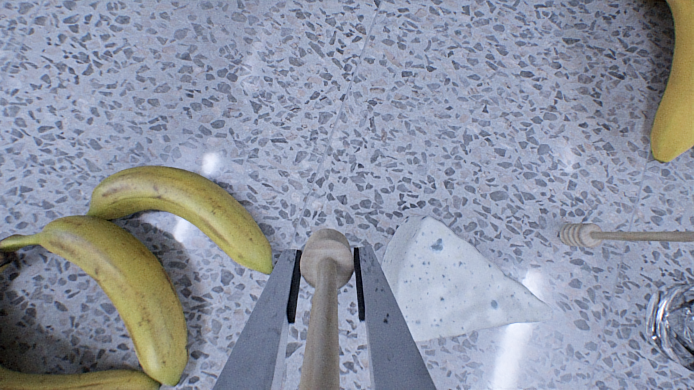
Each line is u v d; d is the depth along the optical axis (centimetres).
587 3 30.8
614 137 29.6
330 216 27.7
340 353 26.6
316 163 28.1
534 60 30.0
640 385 27.5
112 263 21.9
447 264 21.0
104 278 21.8
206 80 28.3
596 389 27.3
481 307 20.8
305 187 27.8
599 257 28.4
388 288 10.6
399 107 28.9
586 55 30.3
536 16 30.4
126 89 27.9
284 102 28.5
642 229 28.9
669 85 25.1
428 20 29.9
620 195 29.1
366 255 12.3
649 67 30.5
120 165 27.3
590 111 29.8
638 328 28.0
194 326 26.3
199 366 26.0
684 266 28.7
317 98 28.6
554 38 30.3
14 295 25.9
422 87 29.2
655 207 29.1
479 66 29.7
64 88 27.7
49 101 27.5
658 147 26.5
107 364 25.7
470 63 29.7
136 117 27.7
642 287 28.4
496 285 20.9
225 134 27.9
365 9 29.7
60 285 26.1
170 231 26.9
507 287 21.0
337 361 5.4
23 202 26.6
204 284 26.6
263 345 8.8
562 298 27.9
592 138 29.5
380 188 28.1
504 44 30.0
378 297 10.3
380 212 27.9
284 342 9.5
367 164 28.3
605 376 27.4
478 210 28.3
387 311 9.7
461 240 21.3
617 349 27.7
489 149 28.9
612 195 29.1
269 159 27.9
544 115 29.5
